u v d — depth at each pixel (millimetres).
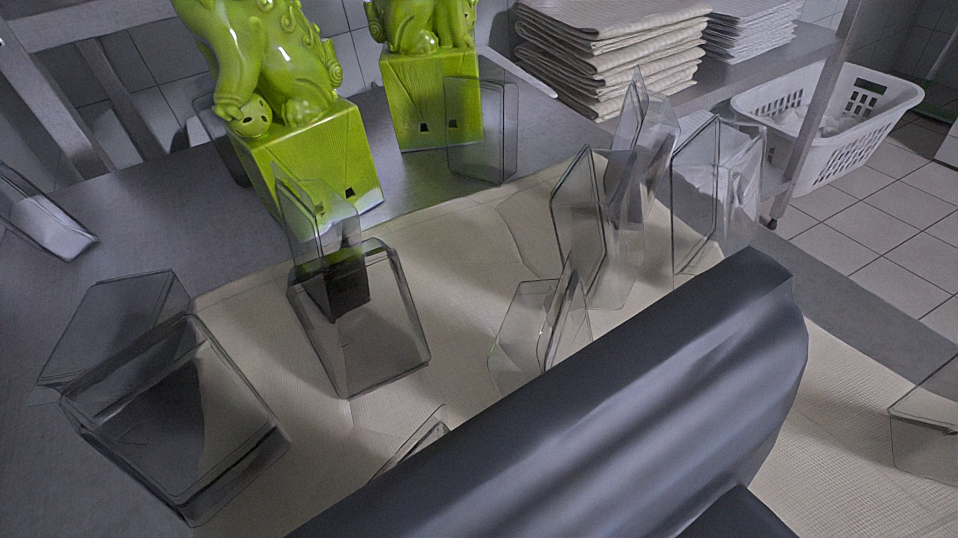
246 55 353
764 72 1167
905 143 1943
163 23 942
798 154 1478
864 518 255
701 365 63
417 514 52
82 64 920
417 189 505
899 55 2306
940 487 262
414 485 54
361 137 442
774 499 266
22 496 311
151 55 961
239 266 447
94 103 962
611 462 56
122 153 1032
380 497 54
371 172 467
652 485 57
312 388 346
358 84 1185
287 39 373
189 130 929
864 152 1905
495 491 54
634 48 1017
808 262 383
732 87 1142
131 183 571
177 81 1006
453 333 368
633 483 56
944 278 1460
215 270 447
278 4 362
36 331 414
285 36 371
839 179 1828
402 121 532
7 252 499
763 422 65
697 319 65
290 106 396
